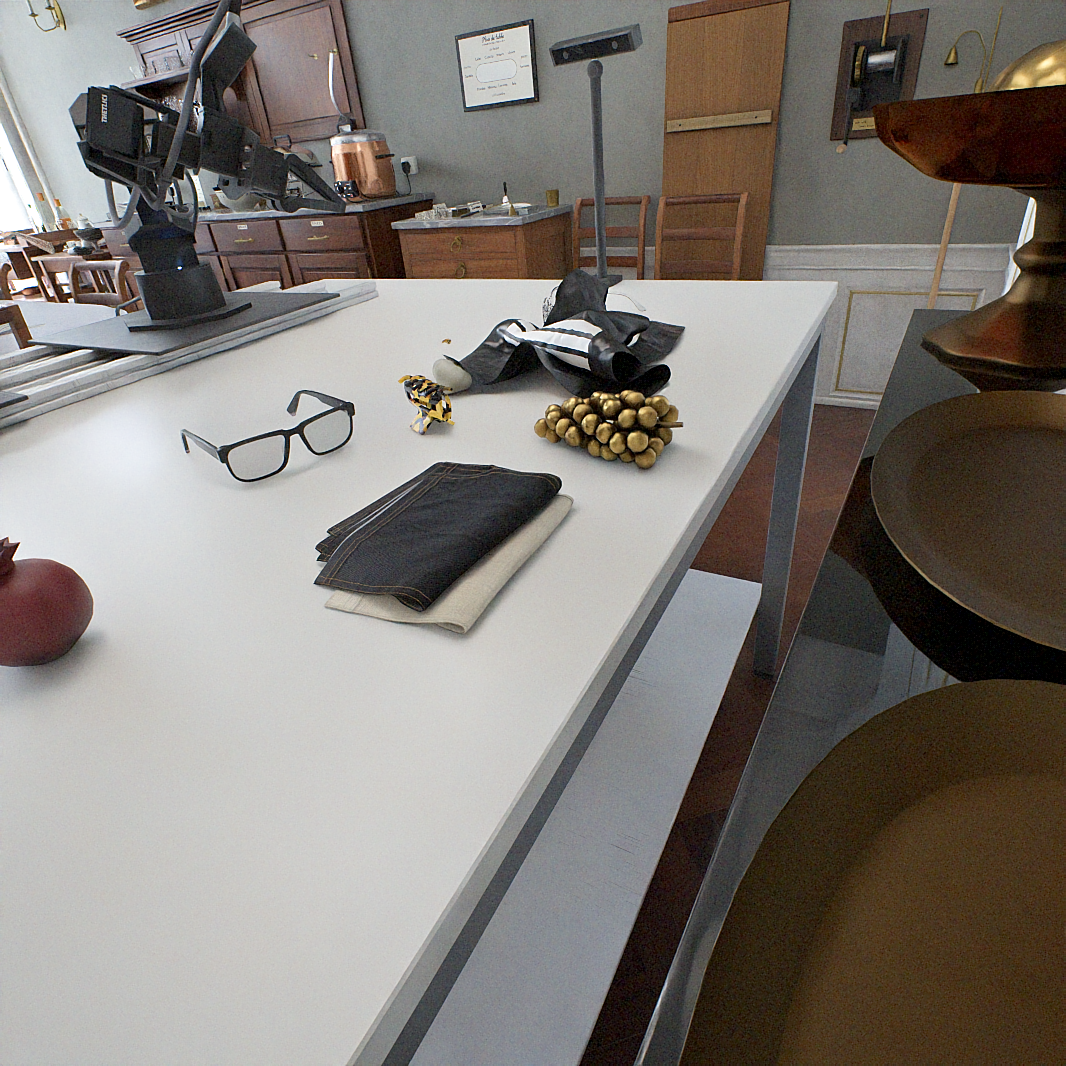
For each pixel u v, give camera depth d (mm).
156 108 579
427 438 641
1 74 4768
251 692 351
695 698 1154
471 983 791
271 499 555
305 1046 207
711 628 1310
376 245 3109
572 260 3123
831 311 2670
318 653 374
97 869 268
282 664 369
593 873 896
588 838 942
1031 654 186
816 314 903
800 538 1973
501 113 2989
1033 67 312
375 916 241
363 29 3135
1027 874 125
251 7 3380
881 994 110
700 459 545
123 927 246
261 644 386
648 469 538
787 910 119
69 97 4512
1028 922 117
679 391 690
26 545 525
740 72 2385
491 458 586
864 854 130
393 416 705
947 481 256
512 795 281
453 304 1190
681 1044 164
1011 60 2048
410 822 274
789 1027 107
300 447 652
